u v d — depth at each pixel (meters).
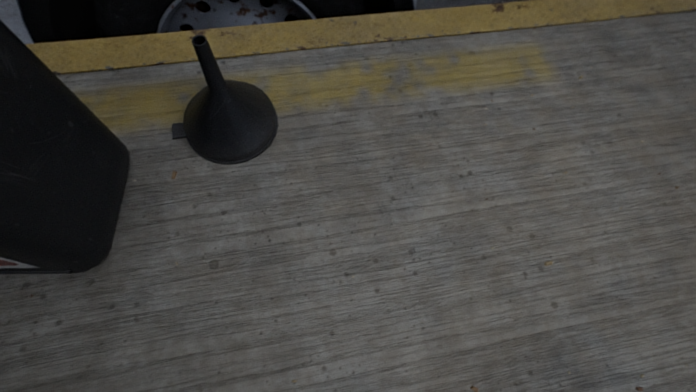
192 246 0.408
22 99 0.272
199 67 0.503
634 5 0.603
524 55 0.550
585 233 0.445
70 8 0.775
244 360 0.368
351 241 0.422
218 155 0.434
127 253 0.401
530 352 0.388
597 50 0.564
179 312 0.381
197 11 0.780
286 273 0.404
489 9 0.578
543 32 0.572
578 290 0.417
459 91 0.516
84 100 0.471
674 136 0.510
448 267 0.418
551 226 0.446
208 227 0.418
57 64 0.485
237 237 0.415
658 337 0.403
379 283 0.406
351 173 0.455
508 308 0.405
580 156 0.487
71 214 0.325
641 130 0.510
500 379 0.376
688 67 0.562
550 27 0.577
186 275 0.396
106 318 0.374
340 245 0.420
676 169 0.489
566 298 0.413
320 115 0.485
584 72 0.545
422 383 0.370
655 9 0.602
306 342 0.378
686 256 0.442
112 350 0.363
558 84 0.533
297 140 0.468
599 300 0.415
